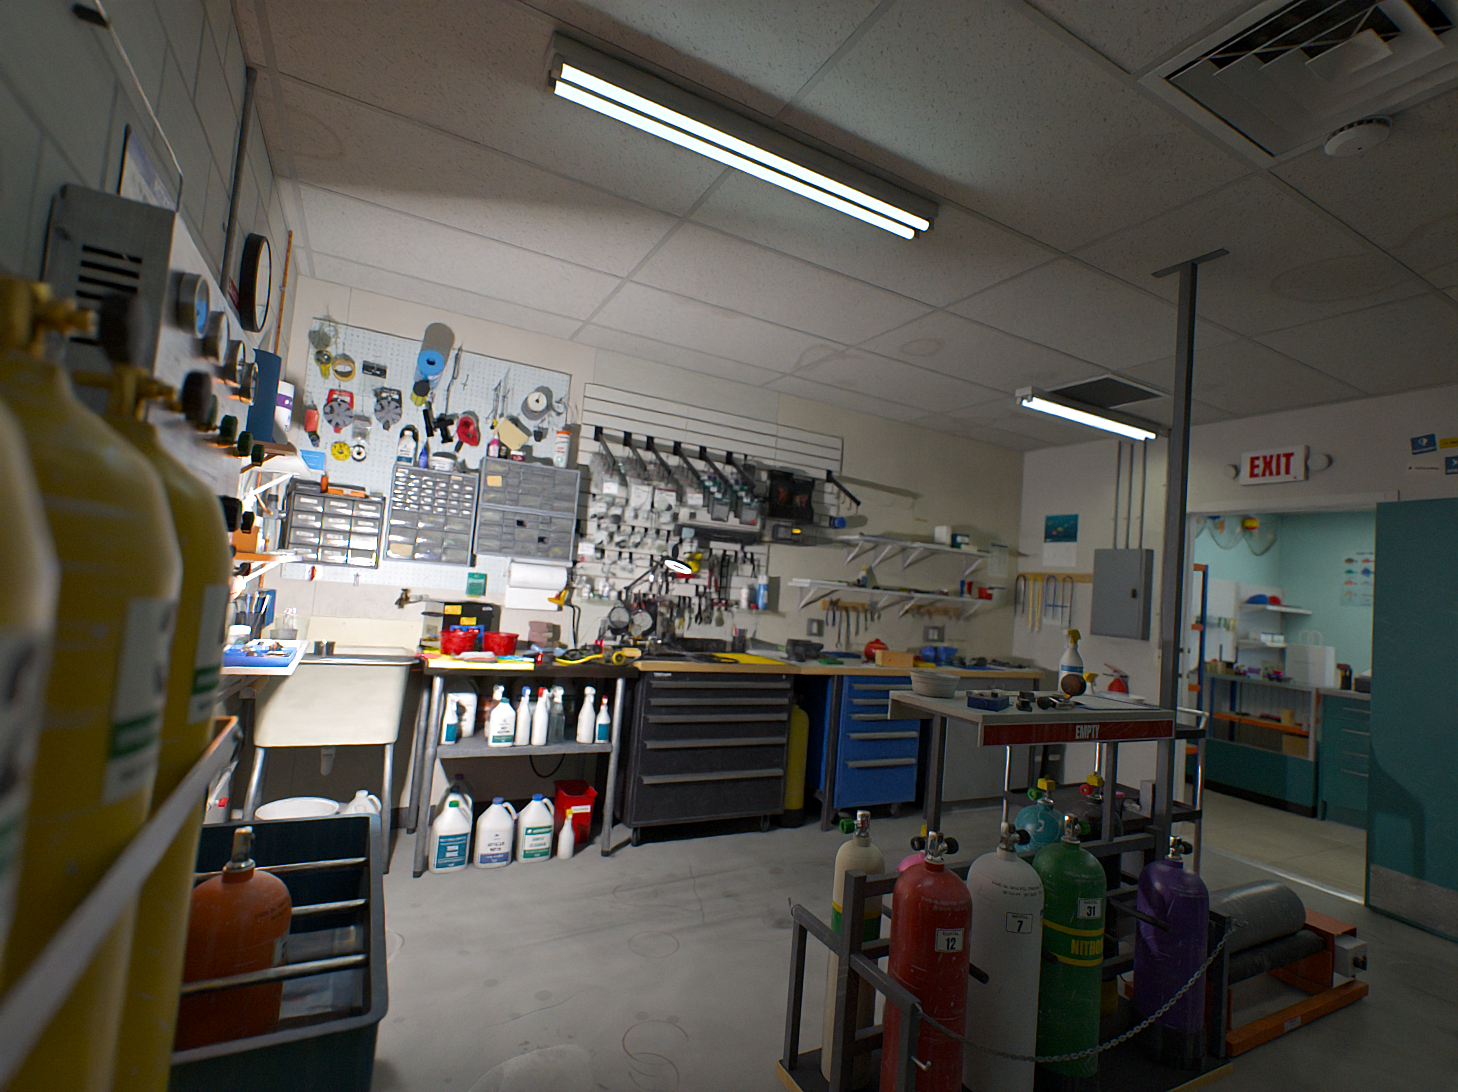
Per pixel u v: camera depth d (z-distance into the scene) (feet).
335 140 6.996
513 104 6.223
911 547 15.797
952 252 8.175
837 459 15.171
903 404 14.657
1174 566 7.695
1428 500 10.877
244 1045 3.169
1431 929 10.341
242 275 6.687
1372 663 11.343
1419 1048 7.396
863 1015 5.897
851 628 15.374
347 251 9.546
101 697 1.628
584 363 12.575
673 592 13.284
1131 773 14.818
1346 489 12.042
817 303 9.938
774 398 14.493
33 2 2.697
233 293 6.491
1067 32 4.939
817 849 11.661
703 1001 7.148
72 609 1.557
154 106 4.049
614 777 10.680
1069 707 6.258
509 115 6.379
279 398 7.779
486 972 7.332
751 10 4.991
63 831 1.568
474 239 8.874
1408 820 10.716
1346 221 6.909
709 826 12.325
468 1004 6.774
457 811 9.802
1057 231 7.535
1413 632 10.888
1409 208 6.618
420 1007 6.667
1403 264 7.605
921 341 11.049
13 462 1.074
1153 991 6.693
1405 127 5.583
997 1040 5.432
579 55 5.414
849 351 11.778
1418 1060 7.181
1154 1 4.642
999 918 5.502
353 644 10.733
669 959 7.886
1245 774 17.468
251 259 6.719
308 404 10.477
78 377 2.425
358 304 10.868
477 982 7.143
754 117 6.123
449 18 5.301
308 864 5.232
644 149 6.713
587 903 9.058
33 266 2.913
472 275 9.987
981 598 16.480
